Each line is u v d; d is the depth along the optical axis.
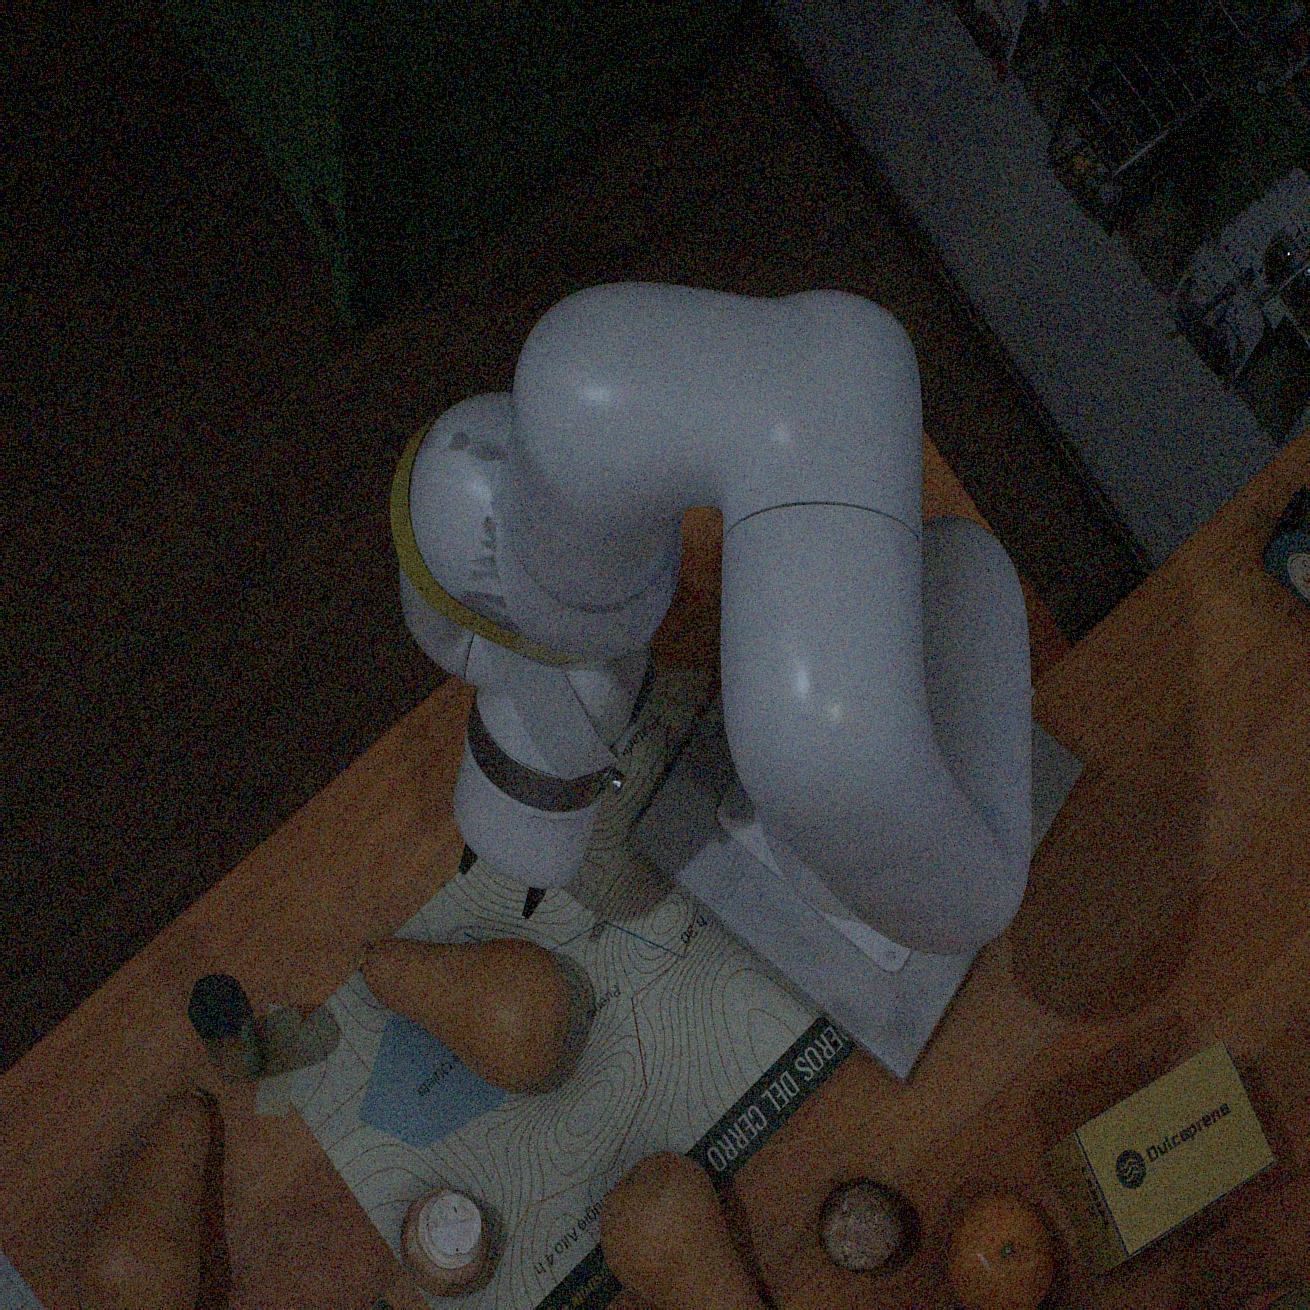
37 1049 1.274
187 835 2.217
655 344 0.887
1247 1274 1.344
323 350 2.321
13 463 2.258
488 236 2.367
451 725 1.338
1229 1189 1.276
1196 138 1.791
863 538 0.883
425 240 2.288
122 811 2.212
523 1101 1.305
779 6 2.396
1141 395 2.212
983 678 1.071
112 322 2.297
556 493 0.910
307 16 1.902
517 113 2.224
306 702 2.255
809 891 1.316
